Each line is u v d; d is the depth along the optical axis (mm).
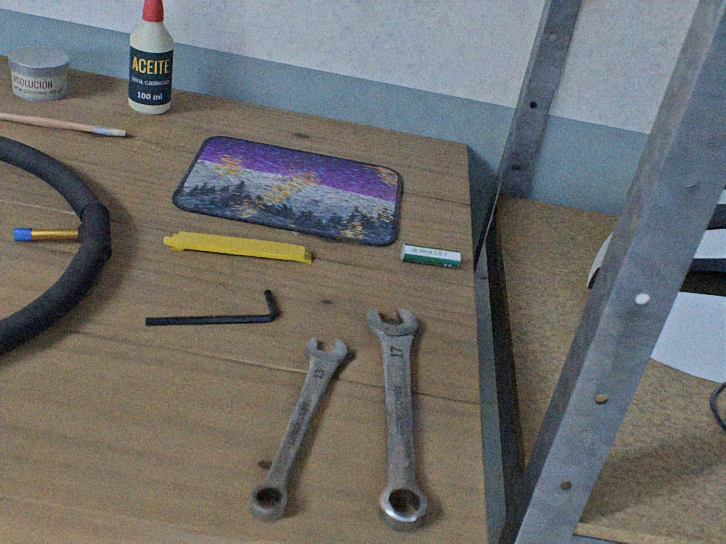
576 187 1009
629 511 616
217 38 943
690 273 927
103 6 933
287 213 776
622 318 504
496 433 1214
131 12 934
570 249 925
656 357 775
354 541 488
